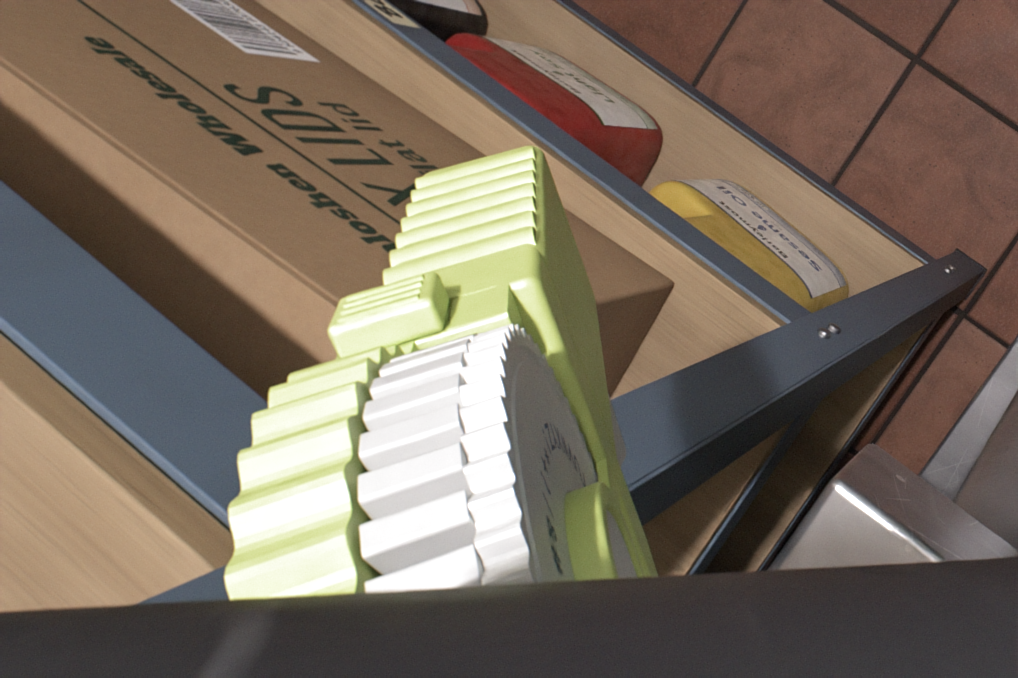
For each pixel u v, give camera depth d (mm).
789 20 1186
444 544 94
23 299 276
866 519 269
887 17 1162
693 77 1215
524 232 165
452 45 946
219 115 490
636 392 426
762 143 1048
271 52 602
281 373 401
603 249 605
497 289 142
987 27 1139
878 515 269
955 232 1157
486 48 928
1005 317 1151
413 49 661
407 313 129
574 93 940
